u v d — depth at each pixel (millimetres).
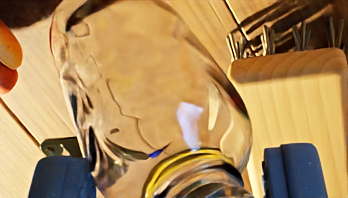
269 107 351
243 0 365
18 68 418
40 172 129
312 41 377
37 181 127
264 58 350
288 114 353
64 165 129
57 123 447
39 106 438
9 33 375
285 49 383
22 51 408
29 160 475
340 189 388
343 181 383
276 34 377
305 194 117
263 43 371
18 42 381
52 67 414
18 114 446
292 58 344
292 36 376
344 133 358
